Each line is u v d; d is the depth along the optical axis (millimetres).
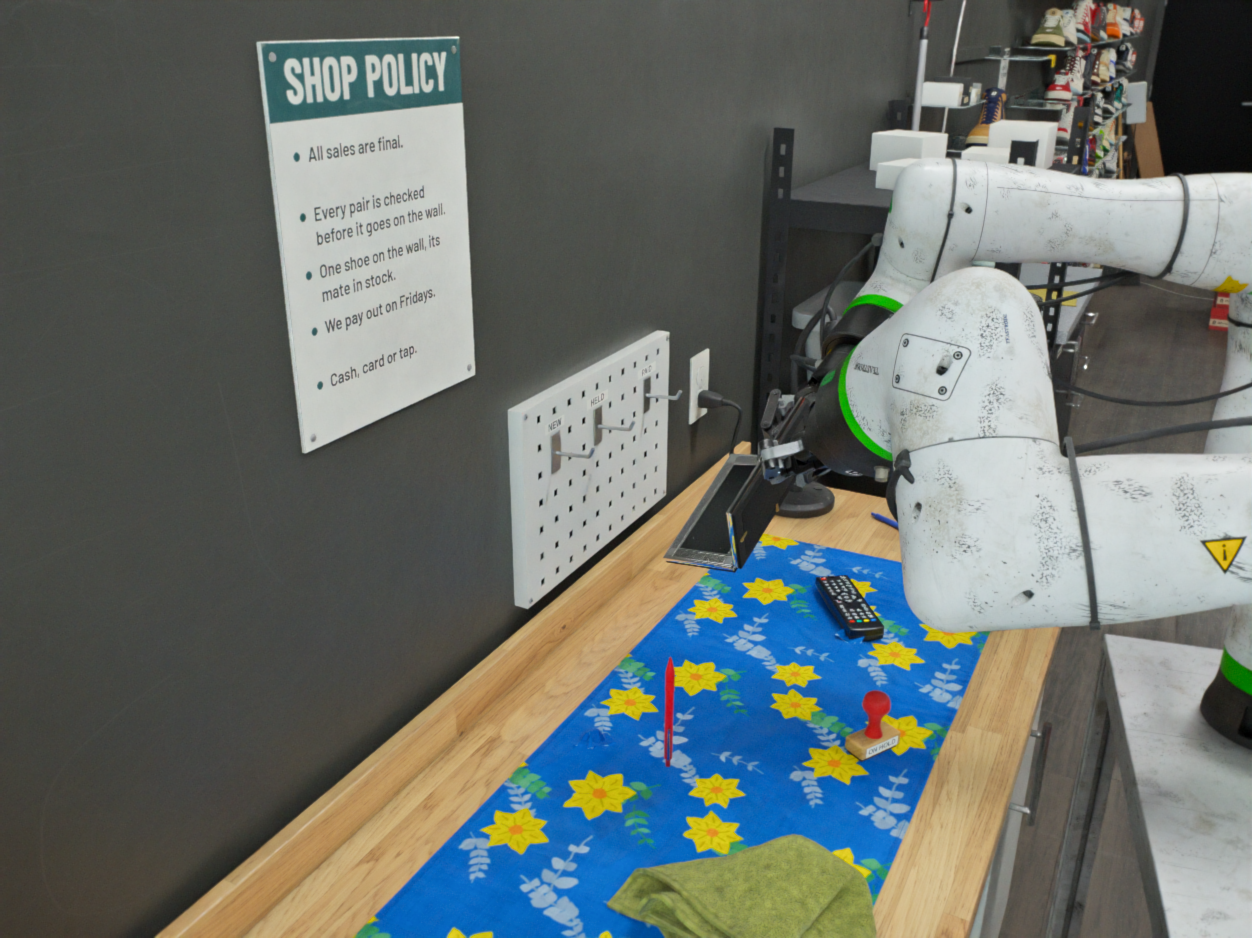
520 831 1181
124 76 807
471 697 1341
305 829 1100
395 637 1233
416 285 1148
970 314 698
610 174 1484
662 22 1539
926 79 2926
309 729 1128
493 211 1256
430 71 1107
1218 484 638
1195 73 9971
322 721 1145
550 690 1429
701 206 1770
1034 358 700
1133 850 2463
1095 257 1184
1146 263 1172
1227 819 1220
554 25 1299
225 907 1016
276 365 995
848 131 2396
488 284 1273
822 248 2379
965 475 678
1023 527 659
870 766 1286
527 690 1428
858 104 2426
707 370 1902
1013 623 685
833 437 845
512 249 1304
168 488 911
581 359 1504
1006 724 1367
